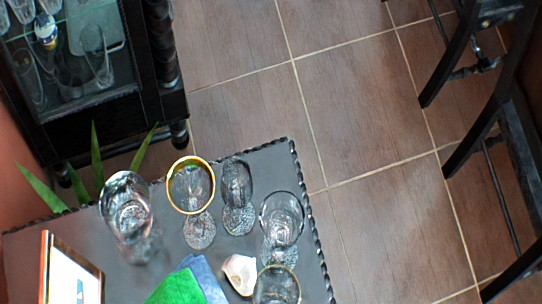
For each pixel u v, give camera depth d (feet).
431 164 7.989
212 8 8.622
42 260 3.557
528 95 5.939
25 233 4.331
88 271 4.036
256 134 8.067
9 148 6.000
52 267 3.644
